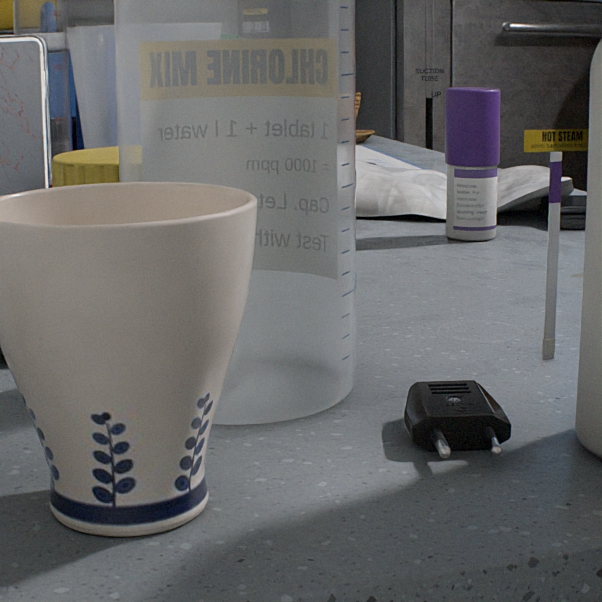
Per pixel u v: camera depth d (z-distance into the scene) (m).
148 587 0.289
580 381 0.378
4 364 0.489
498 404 0.399
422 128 2.386
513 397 0.438
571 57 2.447
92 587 0.289
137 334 0.291
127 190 0.359
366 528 0.324
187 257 0.290
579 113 2.483
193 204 0.354
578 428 0.381
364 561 0.304
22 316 0.293
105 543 0.315
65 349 0.292
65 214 0.354
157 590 0.288
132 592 0.287
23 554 0.307
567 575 0.309
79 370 0.295
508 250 0.729
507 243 0.752
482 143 0.740
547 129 2.469
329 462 0.375
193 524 0.328
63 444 0.312
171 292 0.290
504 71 2.409
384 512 0.335
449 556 0.305
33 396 0.309
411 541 0.315
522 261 0.694
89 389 0.298
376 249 0.735
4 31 1.690
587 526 0.321
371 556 0.306
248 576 0.296
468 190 0.749
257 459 0.379
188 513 0.327
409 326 0.545
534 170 0.958
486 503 0.340
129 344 0.292
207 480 0.361
